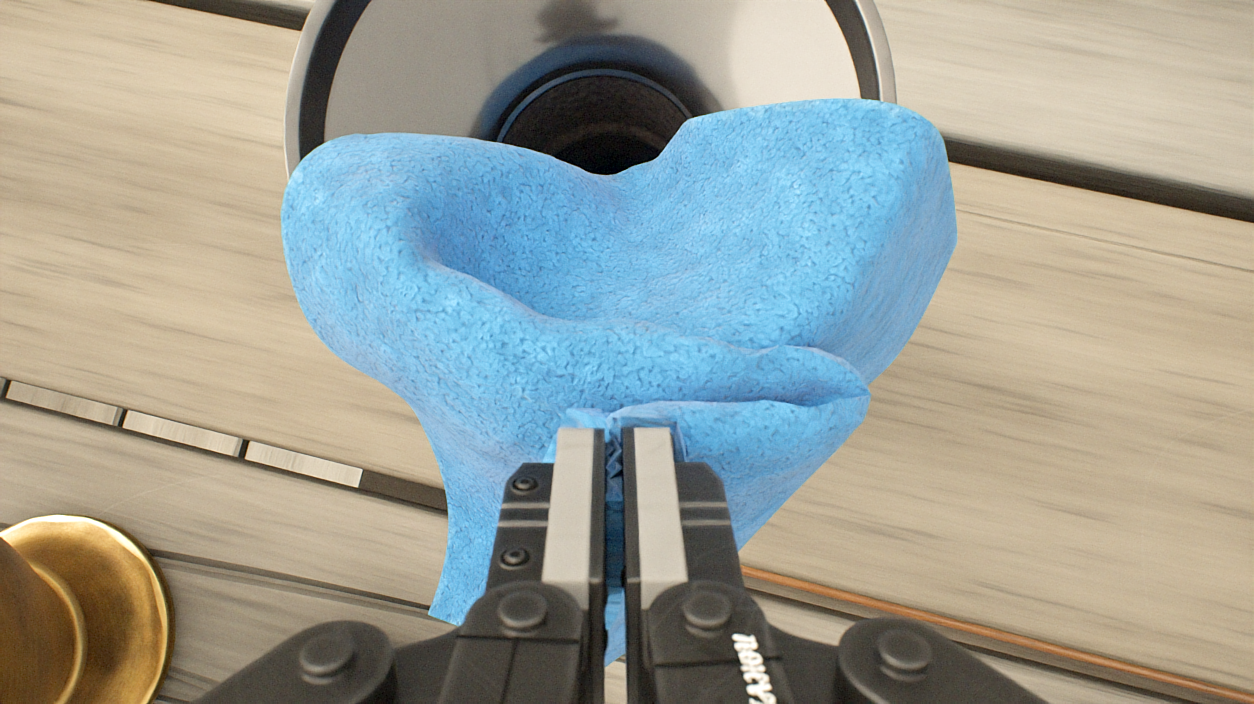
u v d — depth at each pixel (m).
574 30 0.195
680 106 0.202
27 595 0.233
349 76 0.183
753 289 0.160
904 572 0.294
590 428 0.130
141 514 0.314
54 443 0.320
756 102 0.185
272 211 0.329
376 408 0.314
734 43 0.186
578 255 0.187
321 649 0.086
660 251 0.186
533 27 0.194
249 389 0.318
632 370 0.145
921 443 0.300
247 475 0.314
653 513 0.110
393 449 0.312
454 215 0.167
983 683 0.084
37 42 0.346
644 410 0.137
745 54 0.186
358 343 0.163
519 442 0.156
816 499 0.299
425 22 0.188
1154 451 0.294
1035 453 0.297
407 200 0.158
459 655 0.087
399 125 0.186
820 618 0.294
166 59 0.341
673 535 0.106
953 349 0.304
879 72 0.165
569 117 0.221
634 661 0.104
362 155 0.166
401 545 0.306
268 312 0.323
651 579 0.099
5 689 0.214
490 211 0.176
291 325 0.321
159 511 0.314
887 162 0.159
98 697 0.293
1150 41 0.316
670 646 0.088
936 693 0.083
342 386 0.316
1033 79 0.317
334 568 0.306
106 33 0.345
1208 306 0.300
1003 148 0.316
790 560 0.297
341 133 0.181
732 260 0.168
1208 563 0.288
